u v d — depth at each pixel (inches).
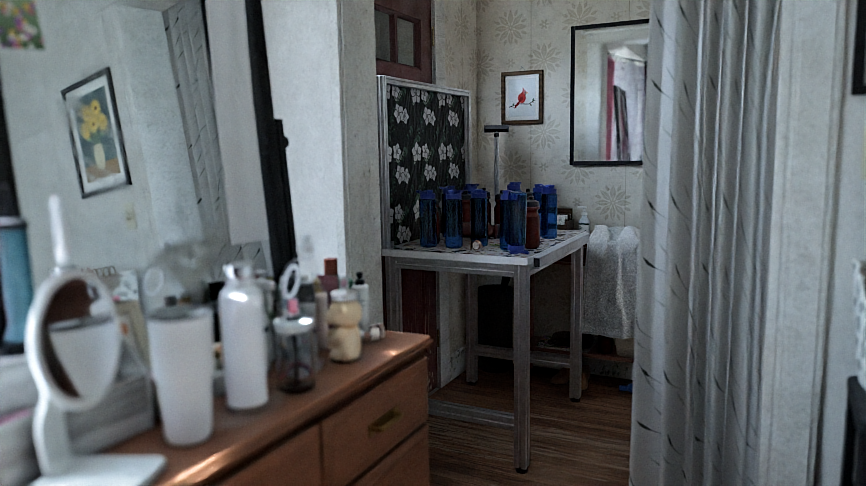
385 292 116.41
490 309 144.41
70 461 37.73
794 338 58.63
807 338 58.16
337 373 54.77
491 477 99.69
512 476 99.88
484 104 148.31
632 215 136.68
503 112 145.77
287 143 65.98
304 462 47.33
